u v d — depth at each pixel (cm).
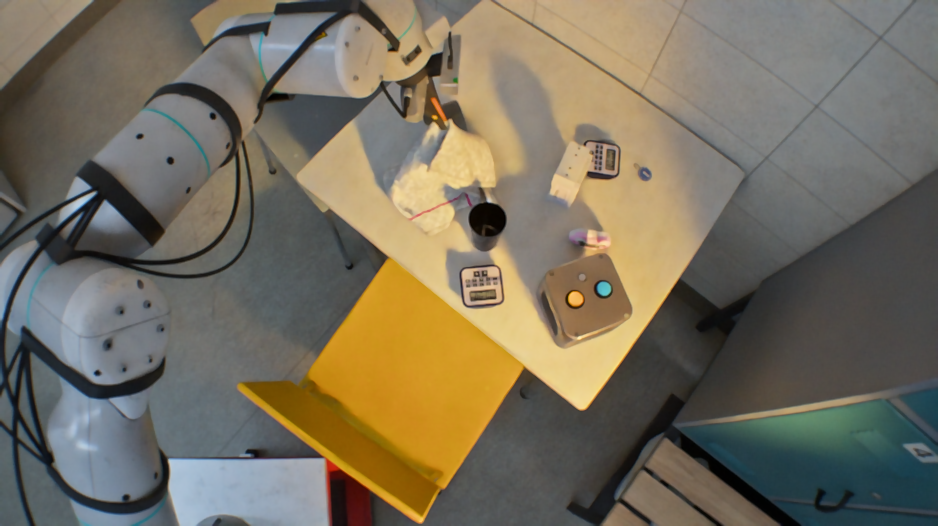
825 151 95.9
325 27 57.4
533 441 166.4
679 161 114.8
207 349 173.9
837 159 95.0
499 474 163.1
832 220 107.4
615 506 120.3
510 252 107.8
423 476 110.3
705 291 167.4
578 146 101.8
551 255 107.7
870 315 72.8
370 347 130.2
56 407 42.4
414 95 79.4
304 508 93.3
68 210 46.2
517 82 120.6
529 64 122.2
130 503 44.0
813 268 108.9
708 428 111.4
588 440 166.6
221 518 92.0
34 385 167.4
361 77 61.1
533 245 108.3
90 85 208.6
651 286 105.8
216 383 170.4
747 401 96.0
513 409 169.6
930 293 60.2
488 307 103.4
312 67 59.4
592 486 162.0
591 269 95.3
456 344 130.2
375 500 160.0
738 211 128.3
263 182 193.6
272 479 94.8
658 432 156.6
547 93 119.7
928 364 52.1
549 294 94.2
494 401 126.3
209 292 180.2
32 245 45.5
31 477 156.7
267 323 177.2
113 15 221.6
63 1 198.4
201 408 167.6
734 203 127.2
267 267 183.4
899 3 64.8
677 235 109.4
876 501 80.1
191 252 184.7
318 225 188.5
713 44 96.7
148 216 48.7
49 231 44.7
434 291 105.8
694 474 121.9
